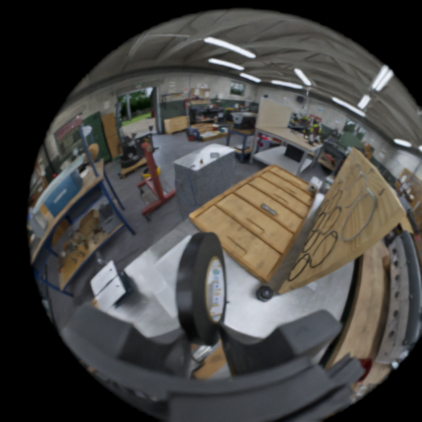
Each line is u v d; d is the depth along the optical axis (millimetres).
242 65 2990
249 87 4795
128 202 1521
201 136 3114
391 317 153
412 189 1243
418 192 967
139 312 235
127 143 1564
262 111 1732
